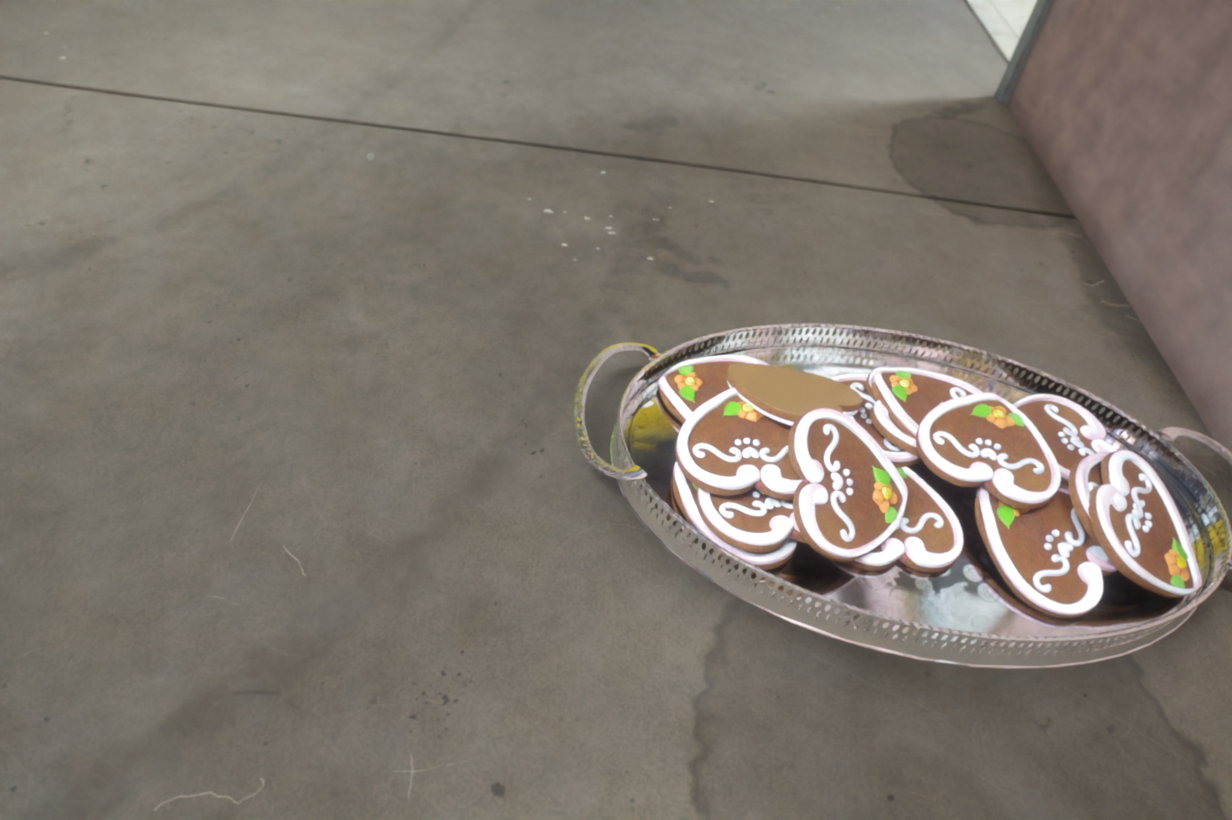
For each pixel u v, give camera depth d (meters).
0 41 1.099
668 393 0.704
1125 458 0.634
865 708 0.542
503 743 0.500
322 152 0.978
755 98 1.218
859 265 0.922
